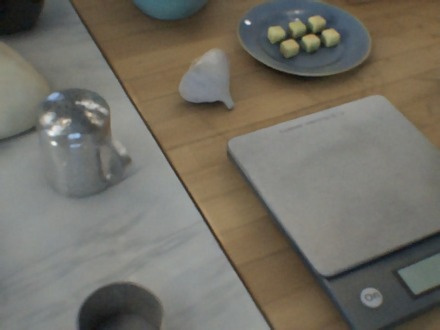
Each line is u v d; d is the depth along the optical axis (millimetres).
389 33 864
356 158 648
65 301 547
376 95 721
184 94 720
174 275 572
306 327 544
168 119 717
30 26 826
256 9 854
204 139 698
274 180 620
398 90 779
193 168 666
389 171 638
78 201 625
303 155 646
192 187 647
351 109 701
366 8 905
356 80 788
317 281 563
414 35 864
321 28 838
